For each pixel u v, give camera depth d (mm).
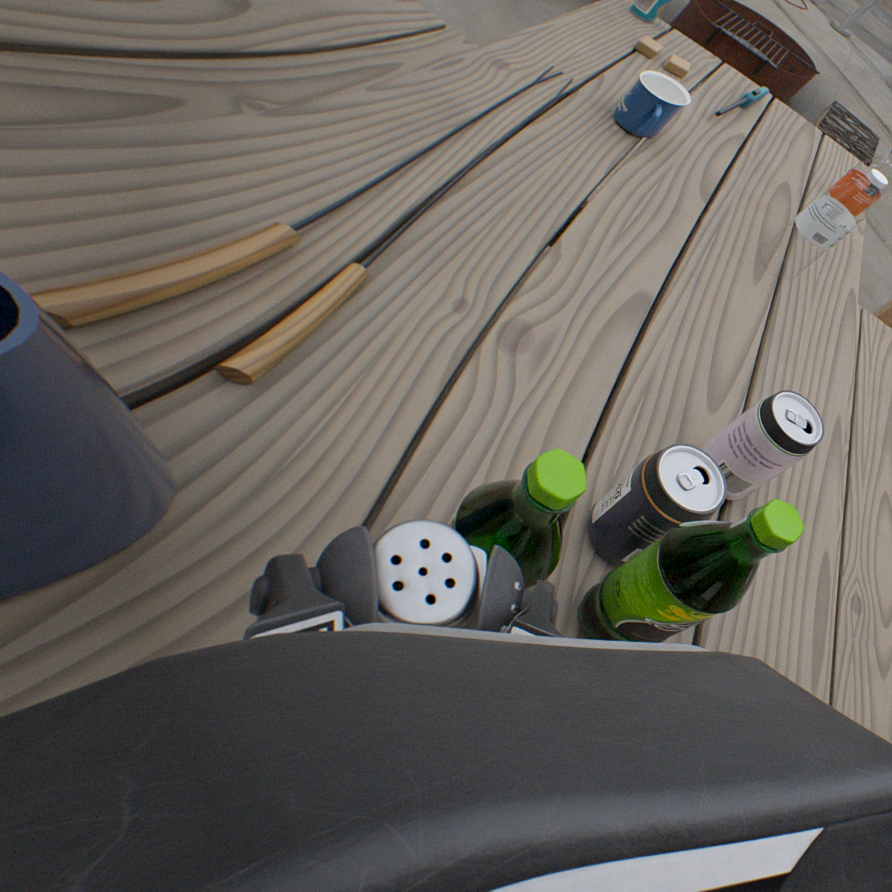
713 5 3129
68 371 221
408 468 425
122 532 287
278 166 453
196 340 360
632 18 1061
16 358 204
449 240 547
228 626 306
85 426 236
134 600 294
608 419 600
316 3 935
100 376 243
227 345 370
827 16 5502
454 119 619
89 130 395
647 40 1004
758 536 359
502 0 2038
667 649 59
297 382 386
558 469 278
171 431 331
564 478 278
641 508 463
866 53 5521
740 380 762
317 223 451
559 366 585
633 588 403
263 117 468
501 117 677
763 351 824
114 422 249
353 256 462
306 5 920
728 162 1007
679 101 877
